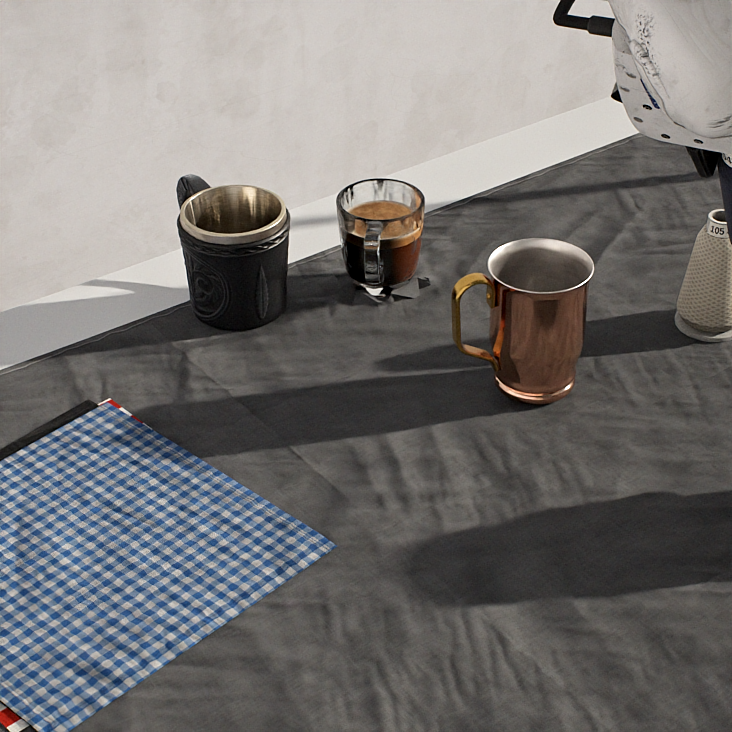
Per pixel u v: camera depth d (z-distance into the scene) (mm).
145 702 1153
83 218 1718
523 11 1947
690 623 1209
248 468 1360
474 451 1374
